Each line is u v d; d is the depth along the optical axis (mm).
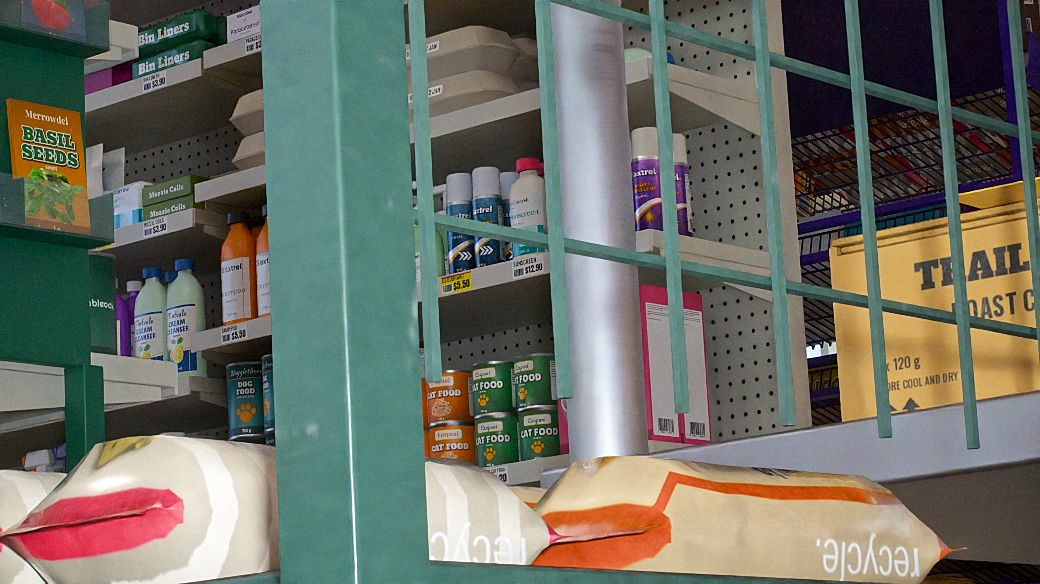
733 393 4188
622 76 1304
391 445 587
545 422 4017
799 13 5063
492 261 4142
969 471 1120
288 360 593
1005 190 1194
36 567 756
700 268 712
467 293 4173
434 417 4136
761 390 4154
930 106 814
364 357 585
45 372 2556
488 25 4507
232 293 4518
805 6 5055
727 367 4201
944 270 1234
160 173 5136
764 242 4181
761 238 4185
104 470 745
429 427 4152
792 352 4117
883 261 1255
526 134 4271
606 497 892
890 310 781
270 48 608
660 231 3915
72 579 746
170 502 713
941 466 1126
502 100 4141
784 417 726
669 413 3911
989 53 4778
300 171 597
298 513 586
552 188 664
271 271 600
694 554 883
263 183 4475
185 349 4587
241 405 4466
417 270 4234
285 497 589
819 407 5014
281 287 597
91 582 742
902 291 1247
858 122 777
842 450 1160
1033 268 841
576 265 1278
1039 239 843
